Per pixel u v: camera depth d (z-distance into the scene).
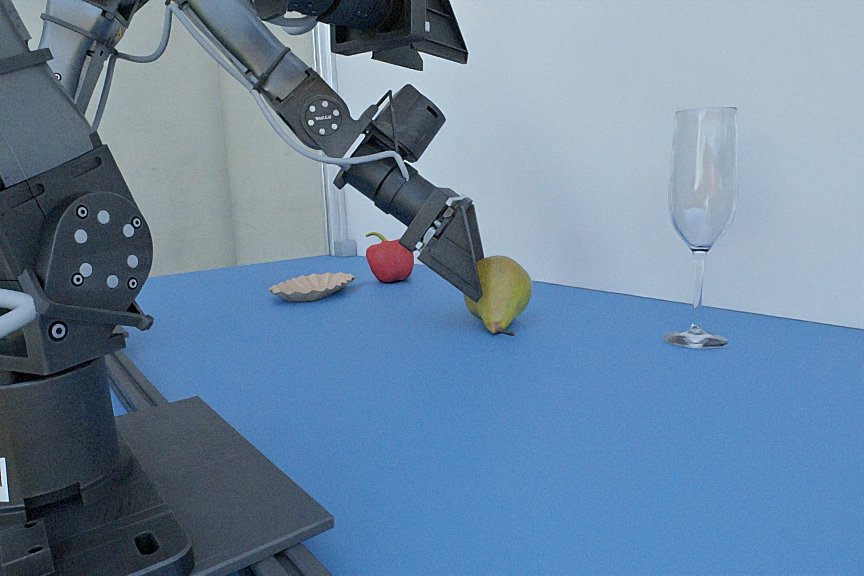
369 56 1.143
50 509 0.224
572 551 0.243
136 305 0.246
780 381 0.427
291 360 0.531
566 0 0.763
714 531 0.252
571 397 0.416
